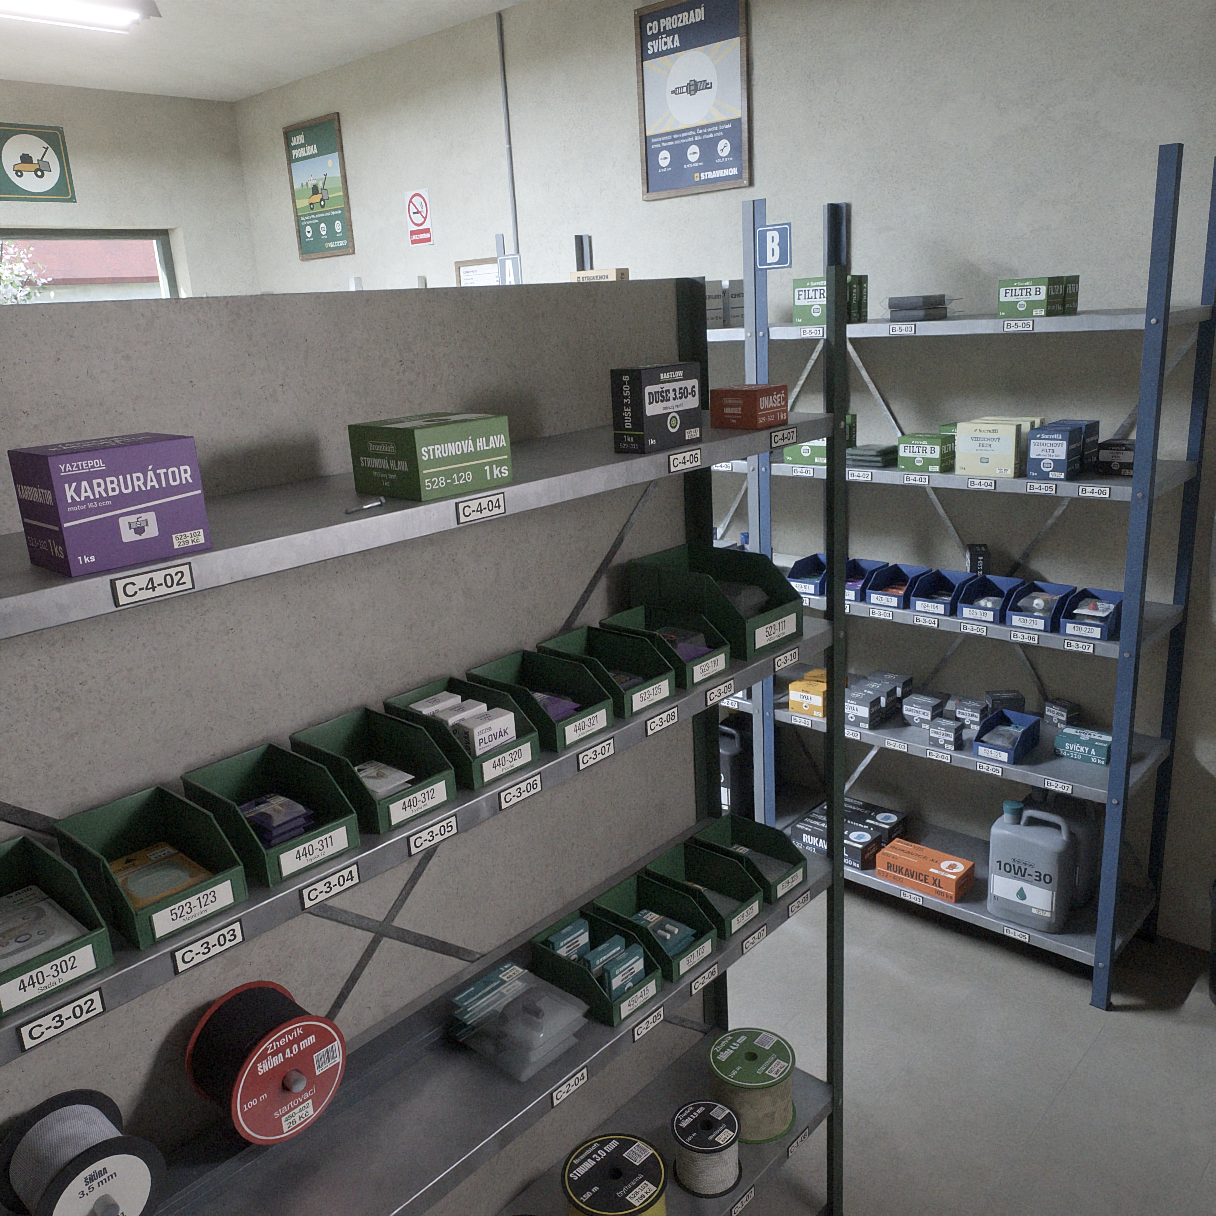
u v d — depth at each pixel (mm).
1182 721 2708
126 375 1128
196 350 1180
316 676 1358
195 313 1173
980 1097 2351
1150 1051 2458
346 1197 1211
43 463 828
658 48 3272
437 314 1414
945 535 3026
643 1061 2021
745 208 2742
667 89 3286
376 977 1504
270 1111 1215
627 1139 1729
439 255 4201
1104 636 2406
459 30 3834
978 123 2693
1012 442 2438
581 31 3467
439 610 1491
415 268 4319
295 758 1149
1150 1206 2051
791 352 3223
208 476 1212
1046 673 2922
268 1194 1222
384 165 4295
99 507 853
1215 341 2454
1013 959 2821
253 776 1174
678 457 1359
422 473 1087
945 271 2842
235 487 1238
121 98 4554
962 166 2746
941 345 2899
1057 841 2639
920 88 2771
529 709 1312
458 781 1225
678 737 1952
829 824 1857
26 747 1108
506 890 1674
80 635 1132
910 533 3099
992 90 2652
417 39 3992
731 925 1650
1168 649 2689
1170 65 2383
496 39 3725
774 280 3203
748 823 1869
